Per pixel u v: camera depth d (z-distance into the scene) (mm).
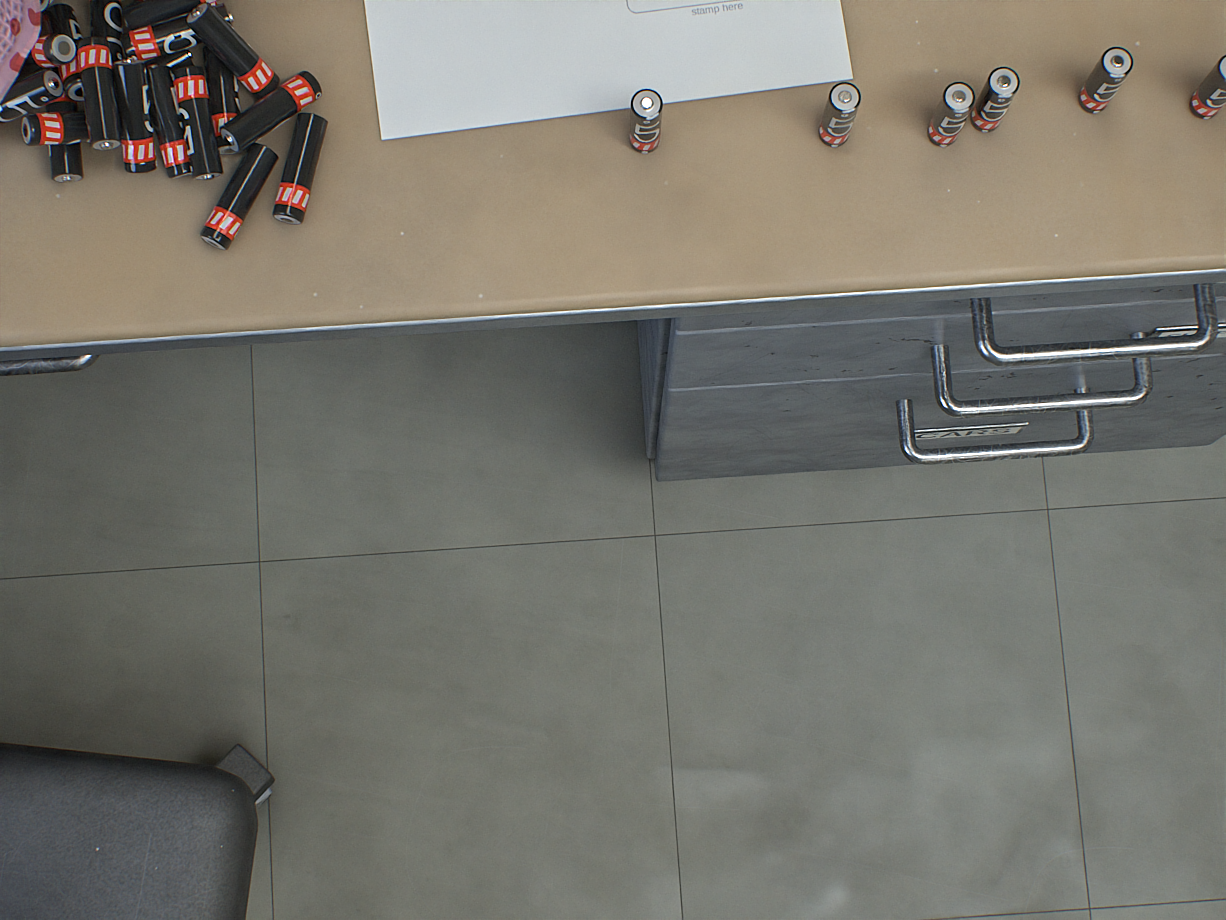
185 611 1703
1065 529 1720
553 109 1007
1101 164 1006
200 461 1724
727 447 1486
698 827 1676
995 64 1014
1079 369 1308
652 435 1535
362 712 1690
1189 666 1701
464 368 1740
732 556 1714
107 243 995
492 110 1007
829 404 1362
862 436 1480
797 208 1001
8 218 997
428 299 992
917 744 1689
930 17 1018
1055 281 1002
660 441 1464
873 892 1668
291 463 1725
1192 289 1127
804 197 1002
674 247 997
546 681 1695
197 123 980
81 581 1706
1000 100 964
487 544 1714
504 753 1685
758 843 1674
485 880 1667
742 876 1669
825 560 1714
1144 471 1729
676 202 1001
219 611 1703
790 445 1495
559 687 1694
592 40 1013
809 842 1674
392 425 1731
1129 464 1730
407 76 1010
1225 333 1225
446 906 1663
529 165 1004
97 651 1697
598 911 1664
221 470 1723
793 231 999
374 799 1678
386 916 1662
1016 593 1710
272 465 1724
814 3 1018
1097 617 1708
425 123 1005
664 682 1696
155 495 1719
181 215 998
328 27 1015
